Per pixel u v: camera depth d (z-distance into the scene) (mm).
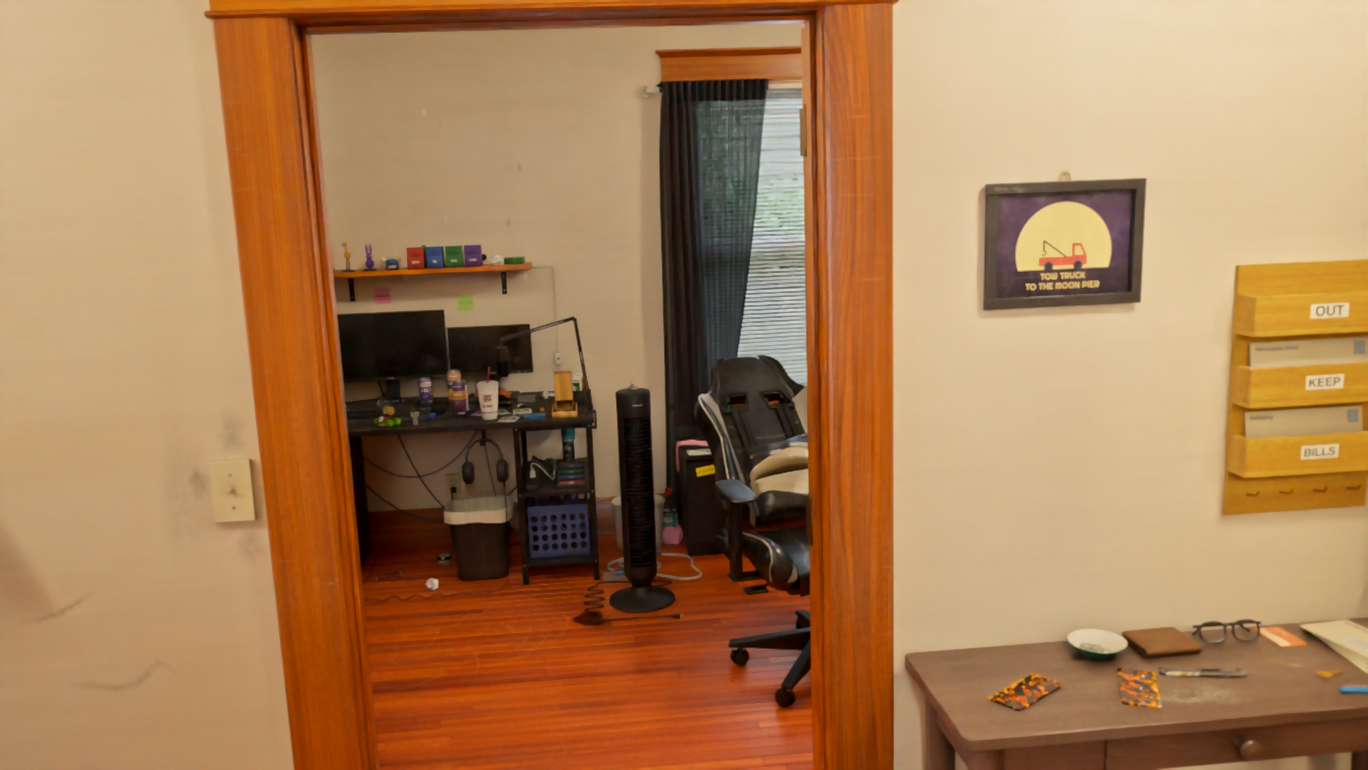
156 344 1868
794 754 3260
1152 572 2128
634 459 4355
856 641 2072
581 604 4511
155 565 1934
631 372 5326
